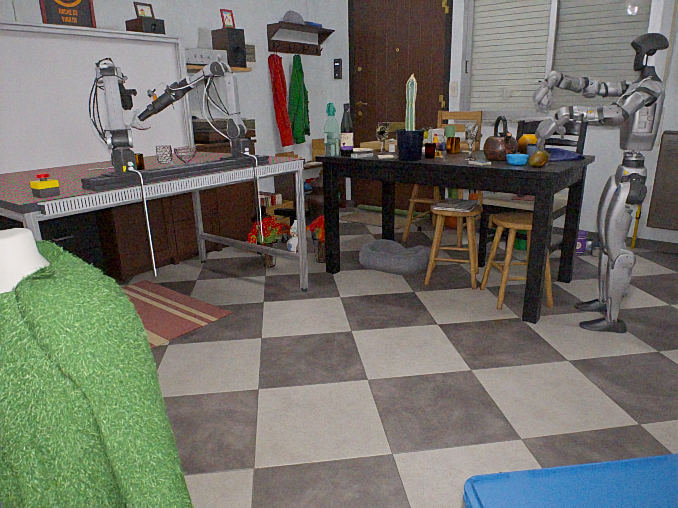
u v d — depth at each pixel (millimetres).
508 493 932
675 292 2673
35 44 2324
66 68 2460
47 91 2407
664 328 2259
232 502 1325
